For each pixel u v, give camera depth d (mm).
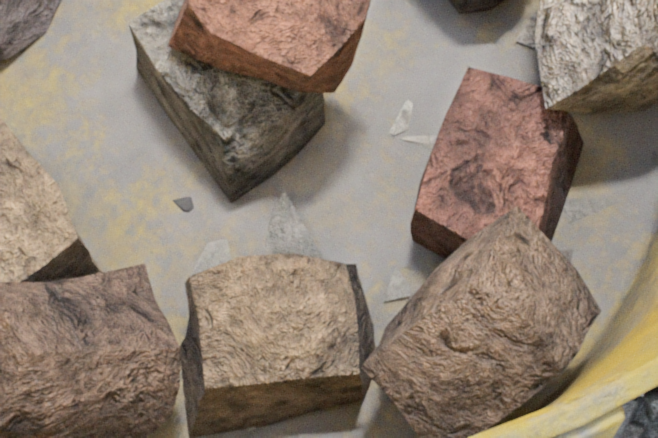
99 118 685
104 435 613
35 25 687
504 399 589
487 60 690
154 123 684
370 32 694
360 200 674
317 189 676
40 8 685
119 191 676
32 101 687
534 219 626
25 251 624
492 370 582
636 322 582
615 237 669
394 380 601
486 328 576
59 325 594
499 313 572
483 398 590
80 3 699
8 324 585
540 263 594
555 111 639
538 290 585
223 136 640
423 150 680
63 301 603
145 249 669
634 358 450
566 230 670
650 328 526
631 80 617
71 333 593
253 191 676
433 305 586
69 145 682
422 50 691
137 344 602
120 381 601
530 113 637
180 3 651
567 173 666
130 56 692
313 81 620
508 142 632
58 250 625
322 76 619
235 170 651
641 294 624
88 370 592
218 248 667
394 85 687
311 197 675
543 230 640
